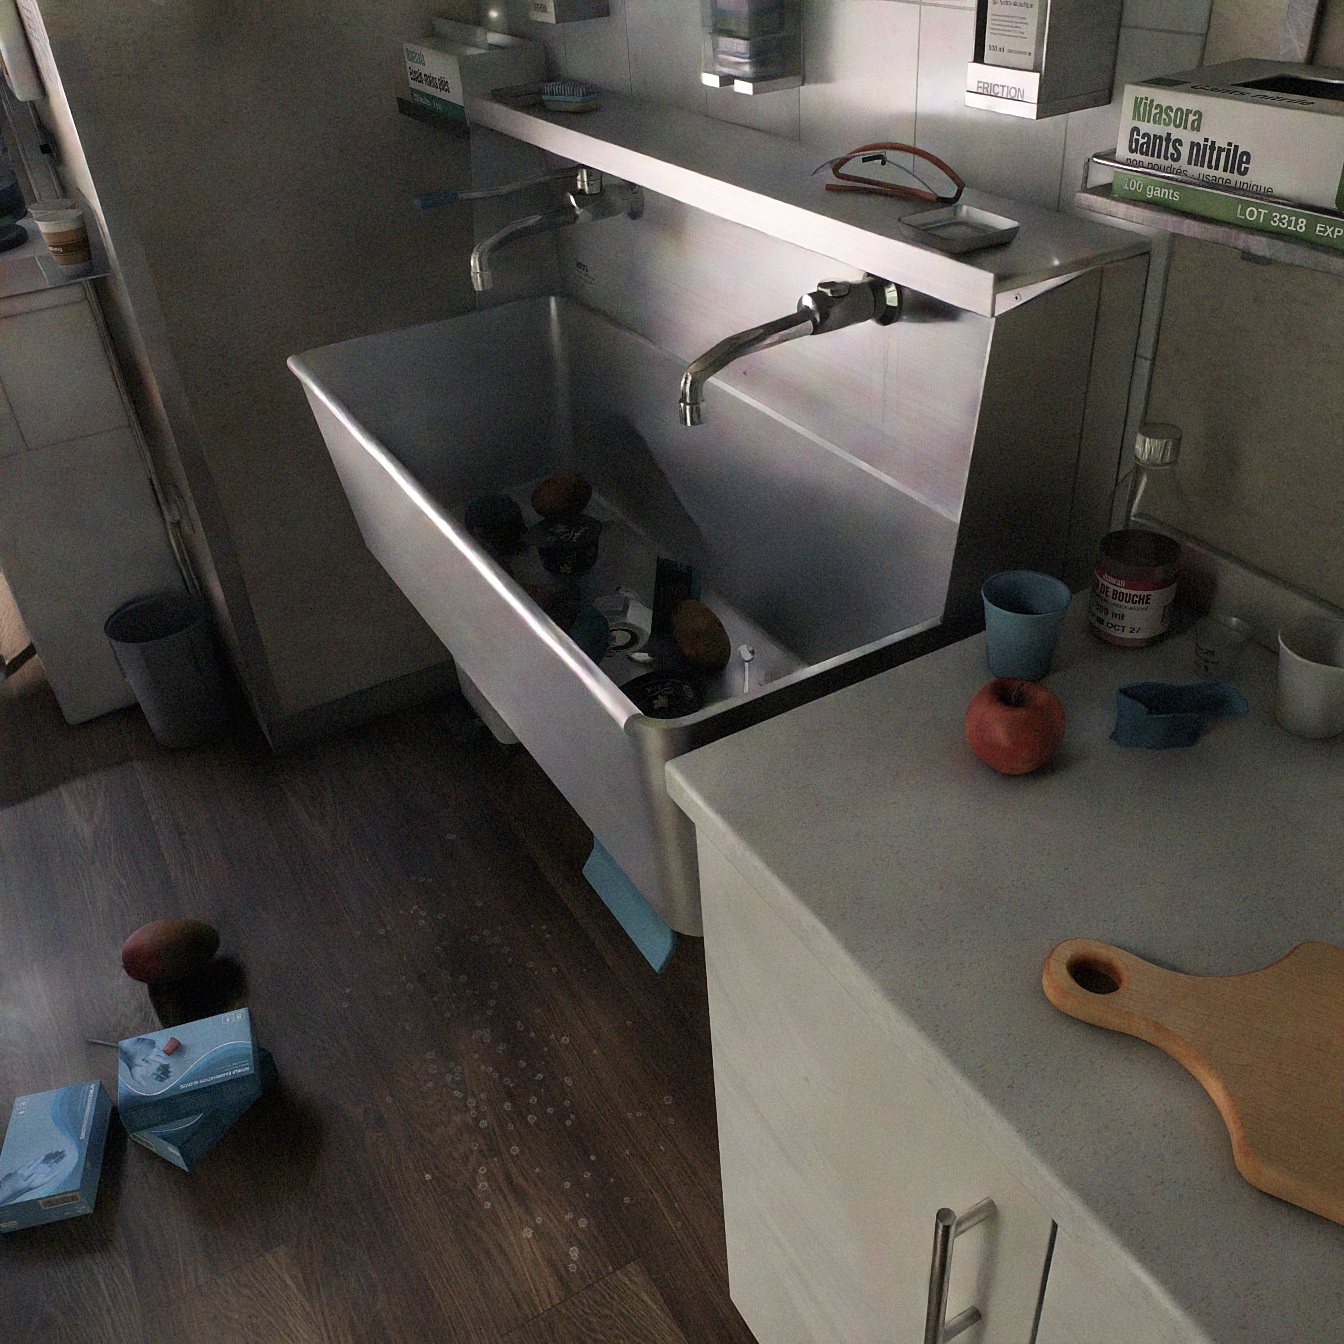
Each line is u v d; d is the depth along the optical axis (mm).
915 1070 802
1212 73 834
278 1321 1536
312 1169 1709
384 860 2217
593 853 1557
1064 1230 663
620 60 1672
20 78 2045
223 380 2098
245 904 2147
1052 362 1018
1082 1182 654
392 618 2481
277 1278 1583
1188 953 776
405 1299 1549
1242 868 833
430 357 1891
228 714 2590
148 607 2522
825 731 985
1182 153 806
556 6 1615
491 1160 1703
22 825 2364
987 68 998
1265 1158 637
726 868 979
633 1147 1705
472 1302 1540
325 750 2497
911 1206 880
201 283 2009
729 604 1694
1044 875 839
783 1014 975
